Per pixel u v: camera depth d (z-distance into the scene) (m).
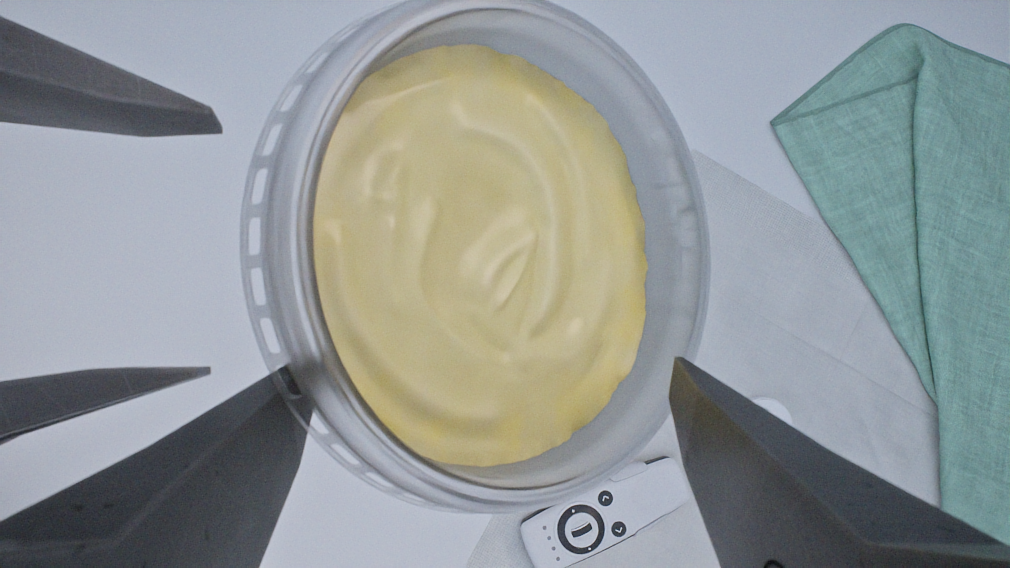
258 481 0.101
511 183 0.129
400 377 0.112
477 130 0.122
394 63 0.115
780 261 0.464
